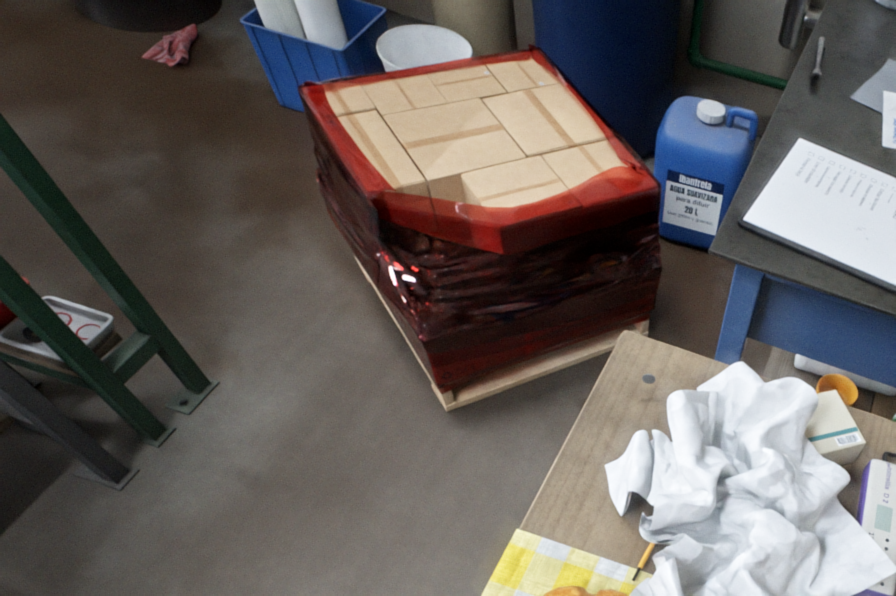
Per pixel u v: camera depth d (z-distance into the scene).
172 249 1.731
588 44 1.877
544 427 1.655
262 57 1.942
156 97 1.999
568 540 0.571
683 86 2.355
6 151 1.025
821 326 0.891
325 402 1.585
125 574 1.319
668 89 2.120
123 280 1.270
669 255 2.038
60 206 1.123
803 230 0.792
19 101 1.897
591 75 1.949
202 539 1.378
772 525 0.541
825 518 0.616
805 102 0.942
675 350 0.698
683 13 2.162
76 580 1.298
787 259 0.769
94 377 1.278
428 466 1.548
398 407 1.612
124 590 1.304
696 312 1.939
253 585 1.350
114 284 1.255
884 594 0.571
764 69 2.234
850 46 1.045
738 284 0.831
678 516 0.540
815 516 0.587
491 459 1.585
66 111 1.909
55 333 1.183
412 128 1.418
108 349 1.328
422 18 2.413
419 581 1.412
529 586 0.544
